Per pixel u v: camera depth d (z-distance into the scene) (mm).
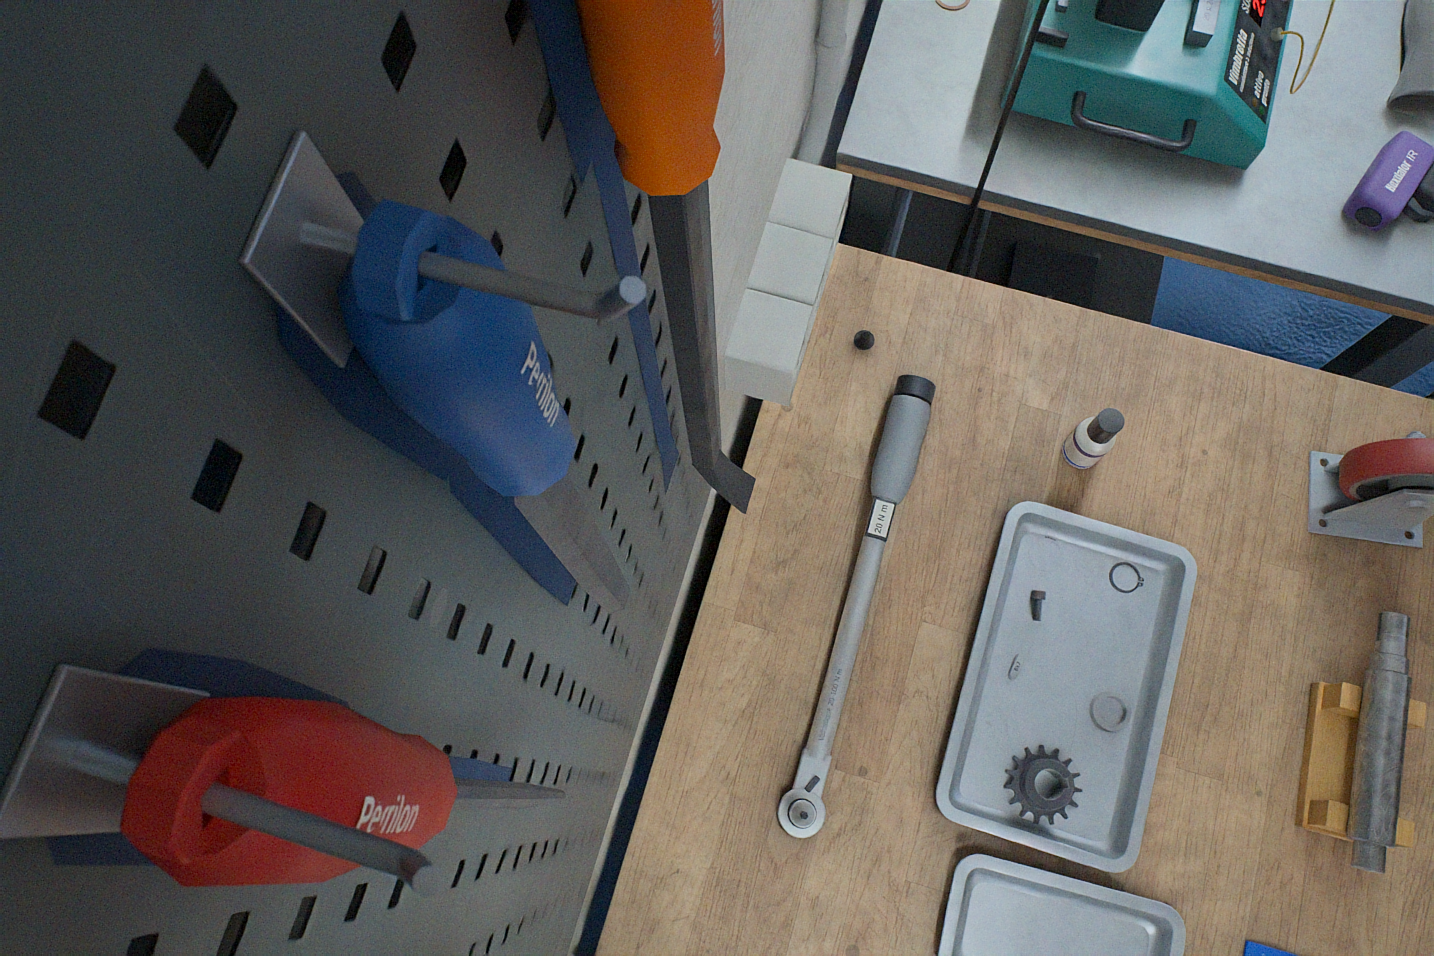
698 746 1050
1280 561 1091
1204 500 1108
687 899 1015
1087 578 1085
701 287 408
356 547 234
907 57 1241
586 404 403
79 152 126
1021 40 1162
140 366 147
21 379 127
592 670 583
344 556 229
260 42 153
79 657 152
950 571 1091
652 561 695
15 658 139
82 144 126
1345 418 1128
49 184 123
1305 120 1216
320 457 206
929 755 1046
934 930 1006
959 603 1083
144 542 159
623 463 507
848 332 1158
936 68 1237
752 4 592
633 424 504
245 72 152
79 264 131
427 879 138
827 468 1120
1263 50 1149
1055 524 1086
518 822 498
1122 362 1146
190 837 150
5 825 143
